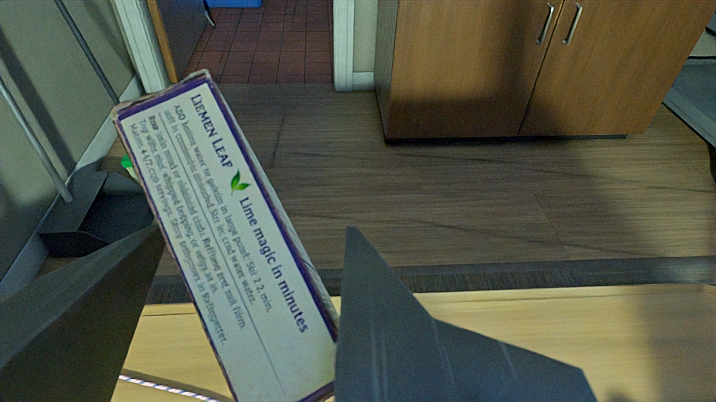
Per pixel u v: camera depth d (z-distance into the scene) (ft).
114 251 0.333
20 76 4.429
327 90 7.553
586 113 6.047
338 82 7.430
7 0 4.285
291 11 10.231
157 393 1.276
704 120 5.949
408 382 0.208
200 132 0.356
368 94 7.491
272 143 6.365
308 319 0.319
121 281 0.321
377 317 0.253
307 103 7.217
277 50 8.667
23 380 0.230
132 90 6.942
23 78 4.471
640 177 6.017
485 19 5.047
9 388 0.221
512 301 1.543
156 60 7.009
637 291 1.594
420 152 6.304
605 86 5.772
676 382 1.345
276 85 7.631
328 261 4.782
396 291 0.280
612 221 5.367
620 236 5.184
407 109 5.804
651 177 6.023
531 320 1.489
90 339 0.285
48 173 4.513
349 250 0.336
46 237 4.497
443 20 5.020
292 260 0.330
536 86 5.699
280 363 0.310
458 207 5.474
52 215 4.632
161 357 1.356
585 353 1.406
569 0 4.966
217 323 0.317
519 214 5.412
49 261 4.681
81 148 5.485
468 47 5.266
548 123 6.119
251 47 8.733
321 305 0.323
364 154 6.232
